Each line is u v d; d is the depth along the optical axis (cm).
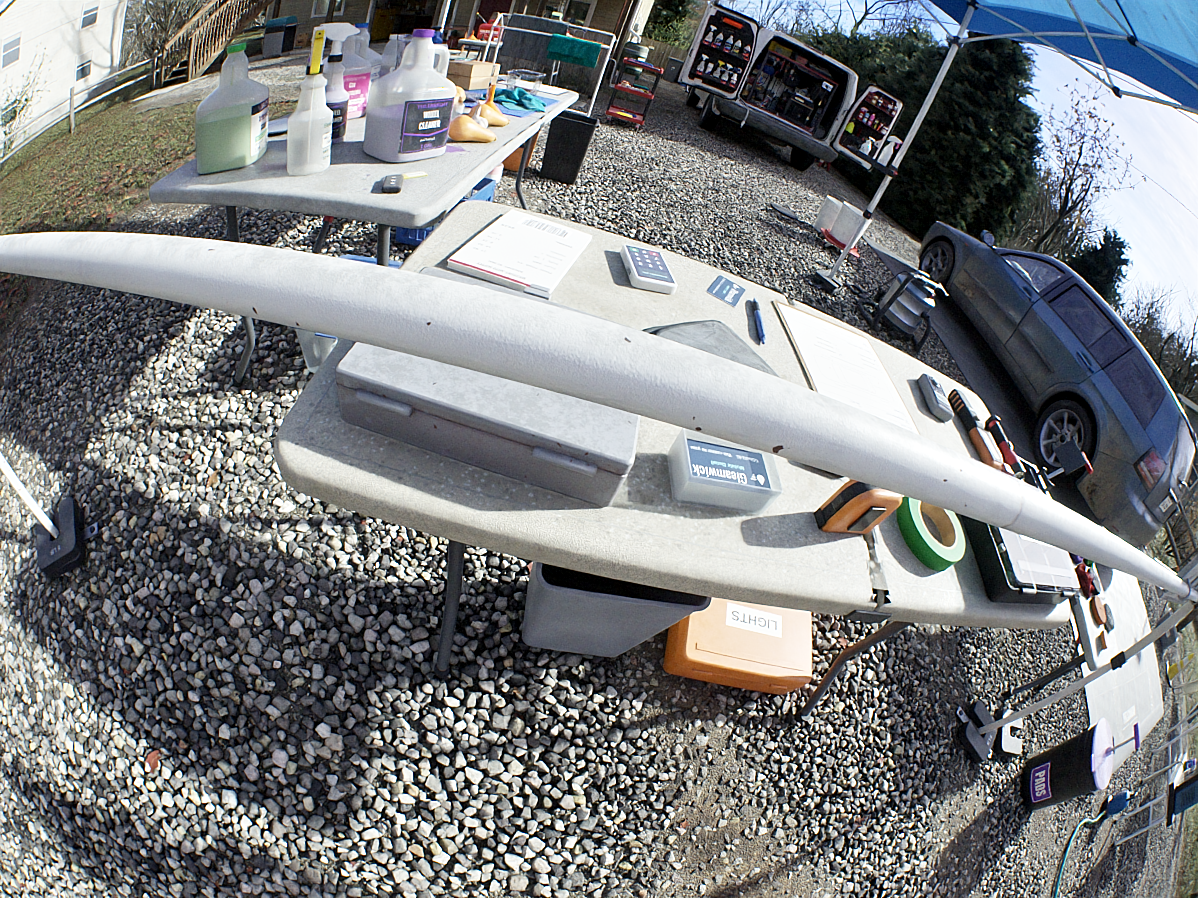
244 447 109.4
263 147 69.9
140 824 39.0
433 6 1156.0
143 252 10.5
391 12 900.2
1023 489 16.5
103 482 83.7
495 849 71.4
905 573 46.1
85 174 186.3
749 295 76.6
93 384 98.5
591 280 64.3
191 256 10.9
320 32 46.0
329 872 56.3
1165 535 465.7
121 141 242.4
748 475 44.3
